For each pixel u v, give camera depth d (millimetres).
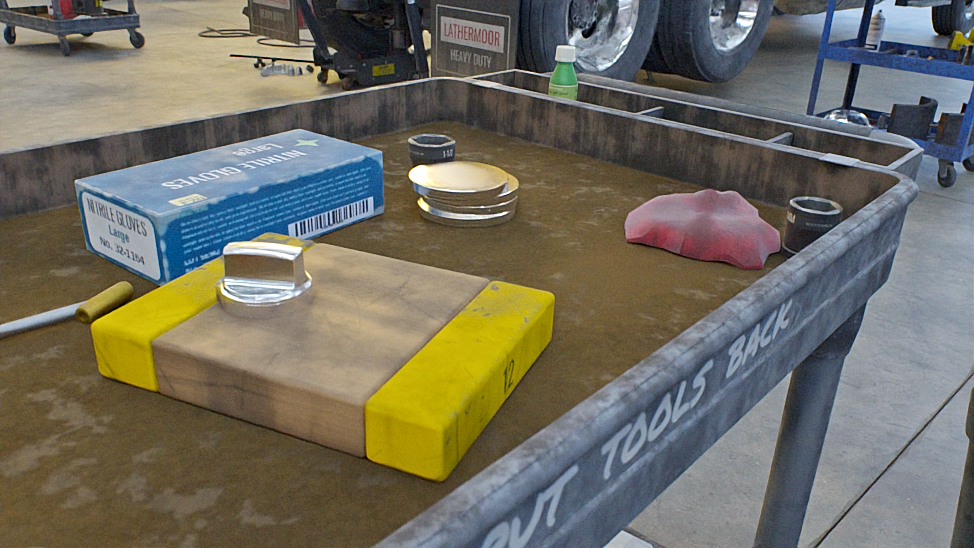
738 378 529
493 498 334
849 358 2151
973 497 817
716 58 4952
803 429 864
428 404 434
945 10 8182
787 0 6338
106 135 801
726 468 1702
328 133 1009
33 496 415
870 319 2367
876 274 747
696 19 4672
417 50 4237
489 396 475
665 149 938
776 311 550
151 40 6392
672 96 1115
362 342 493
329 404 444
